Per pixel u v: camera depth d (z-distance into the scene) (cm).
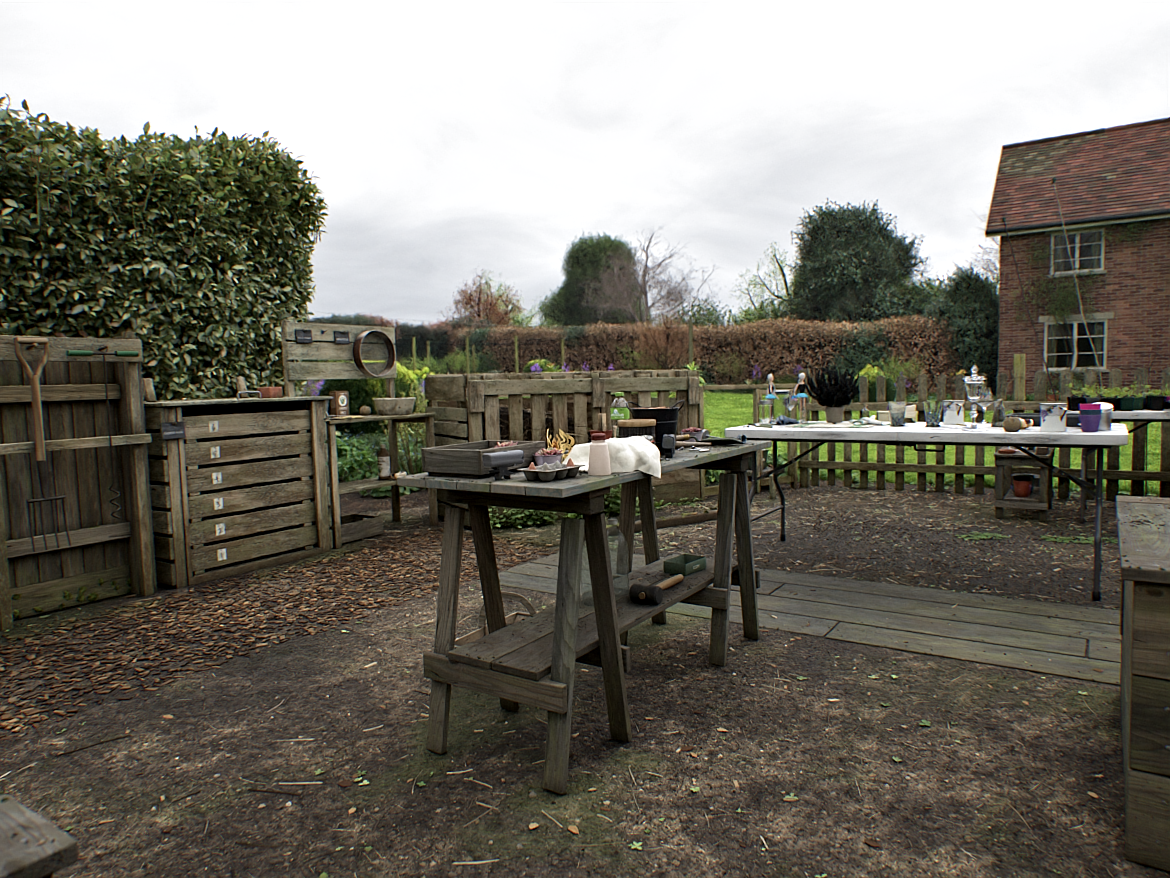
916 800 187.9
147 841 180.0
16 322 490.8
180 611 367.2
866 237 2931.6
